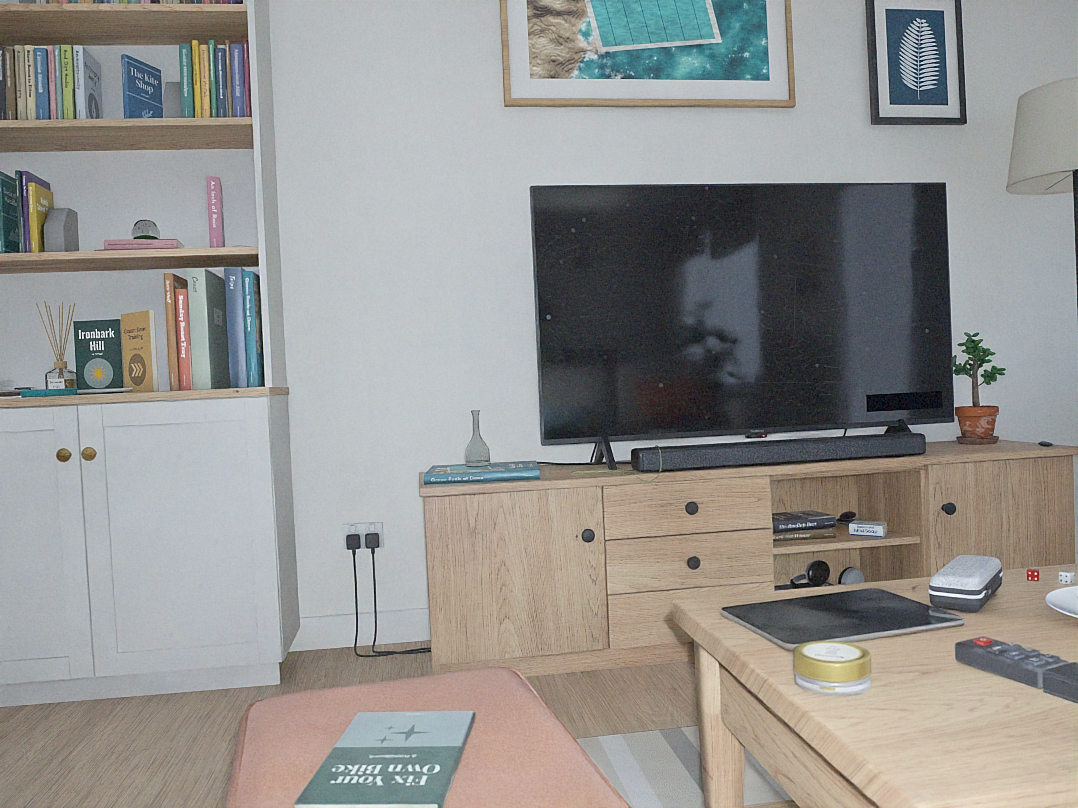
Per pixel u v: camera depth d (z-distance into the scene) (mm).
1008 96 2715
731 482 2161
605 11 2495
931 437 2699
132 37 2248
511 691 1034
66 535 2020
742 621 1049
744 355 2363
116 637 2043
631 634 2132
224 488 2078
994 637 957
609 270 2304
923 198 2431
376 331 2446
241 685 2133
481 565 2074
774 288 2372
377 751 856
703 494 2151
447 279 2472
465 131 2470
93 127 2094
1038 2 2725
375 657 2333
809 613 1064
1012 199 2724
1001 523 2272
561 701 1951
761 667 900
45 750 1783
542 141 2503
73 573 2024
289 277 2408
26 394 2043
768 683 861
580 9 2485
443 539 2060
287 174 2402
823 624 1015
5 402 1988
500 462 2354
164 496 2058
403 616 2458
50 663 2020
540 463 2445
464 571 2069
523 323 2506
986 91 2704
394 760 834
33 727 1914
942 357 2449
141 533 2052
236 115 2157
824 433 2647
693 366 2343
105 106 2295
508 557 2083
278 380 2252
